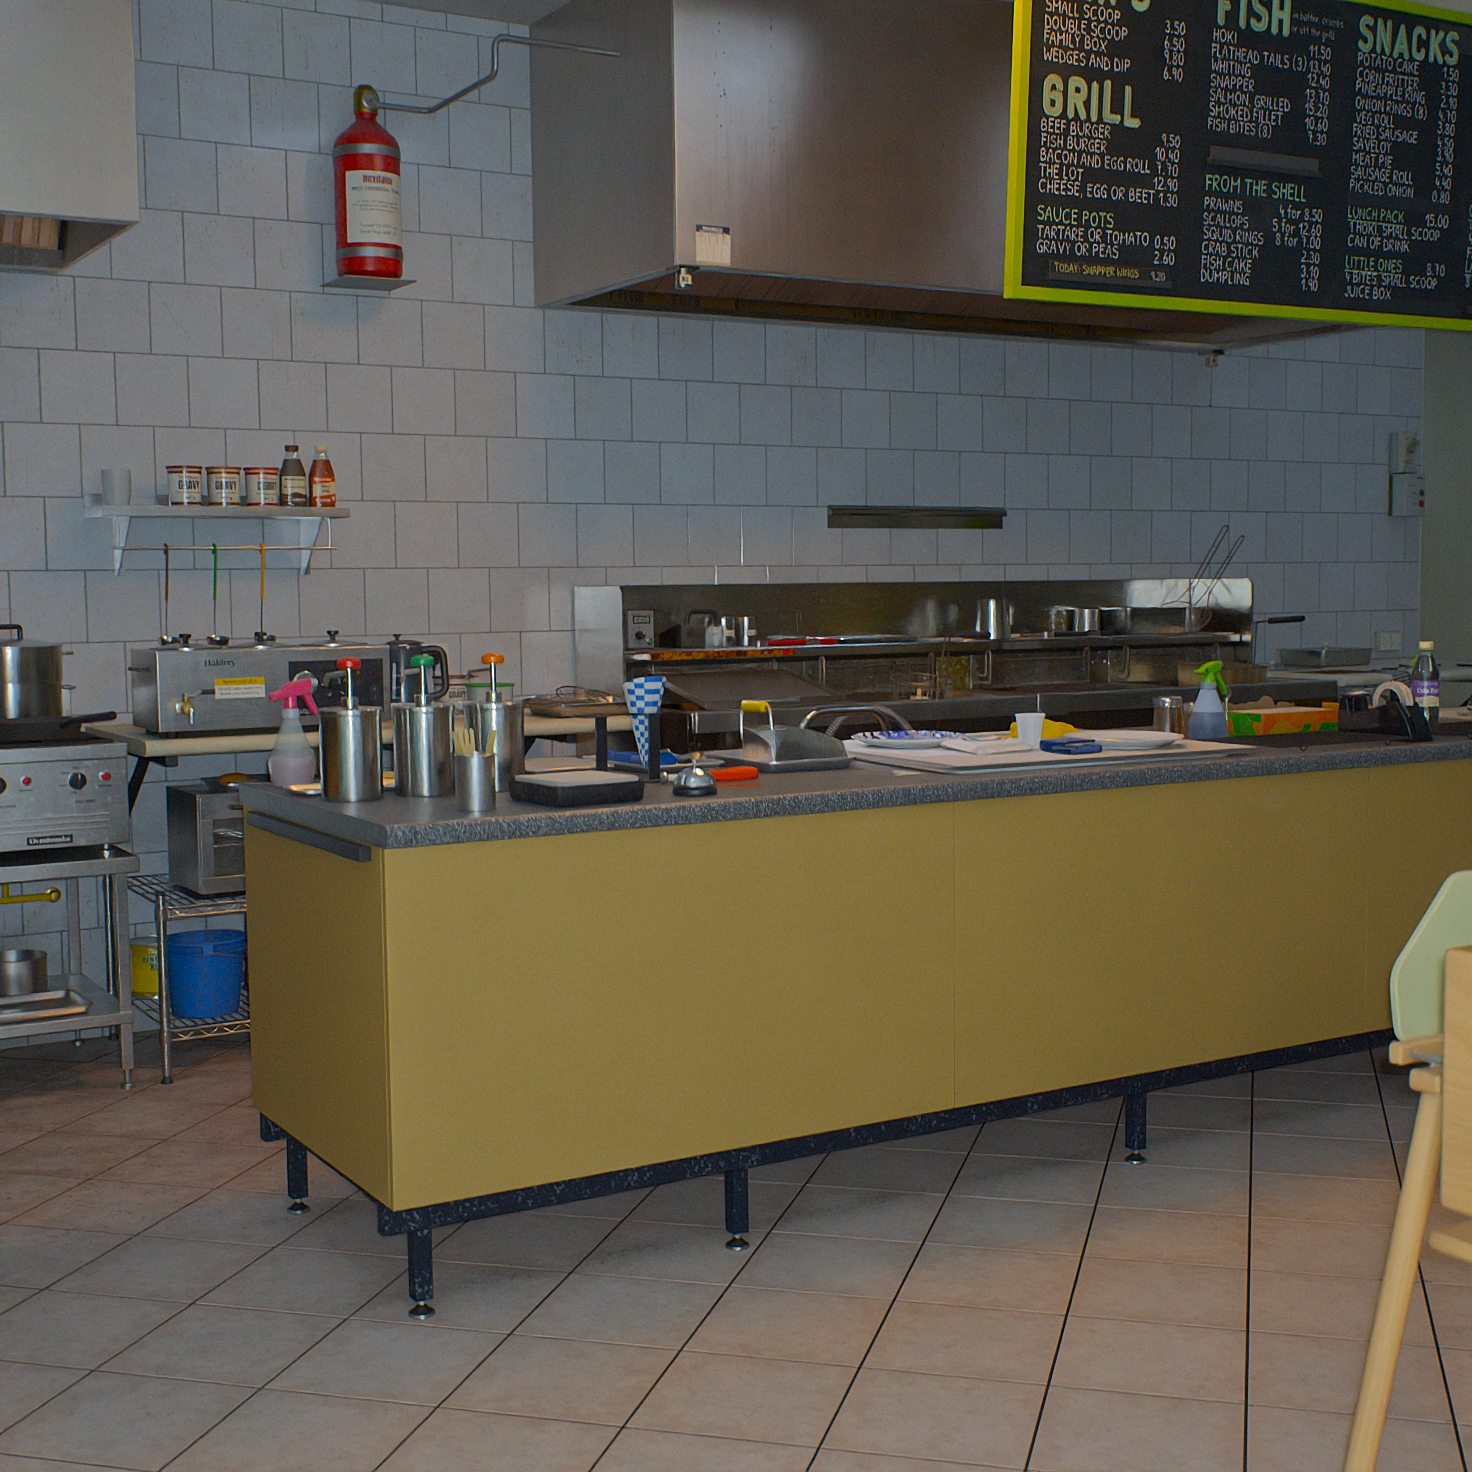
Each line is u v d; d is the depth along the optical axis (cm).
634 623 622.2
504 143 601.9
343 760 357.9
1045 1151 434.6
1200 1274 357.0
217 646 509.5
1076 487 728.0
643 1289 352.5
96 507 531.4
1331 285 540.1
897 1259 366.5
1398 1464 279.9
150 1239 382.5
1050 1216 390.3
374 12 578.1
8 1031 481.2
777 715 576.4
